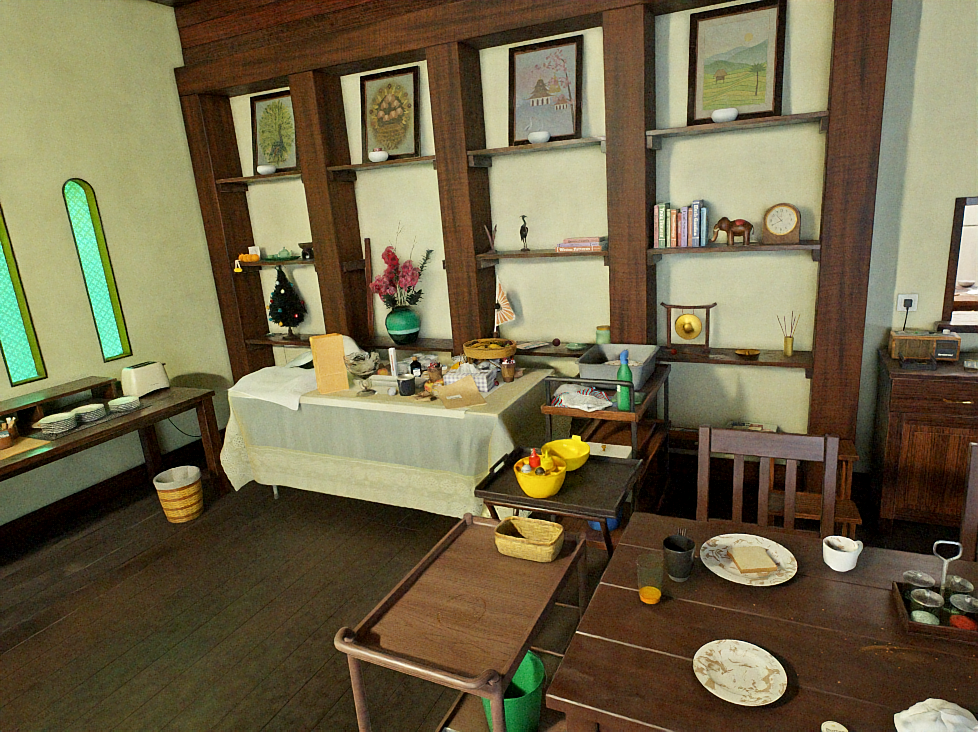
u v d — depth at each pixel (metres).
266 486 4.061
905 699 1.178
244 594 2.908
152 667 2.470
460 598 1.625
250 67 4.024
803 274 3.225
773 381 3.430
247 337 4.761
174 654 2.536
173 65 4.307
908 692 1.193
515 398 3.136
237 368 4.840
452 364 3.889
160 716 2.221
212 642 2.592
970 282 4.803
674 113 3.281
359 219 4.313
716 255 3.381
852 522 2.753
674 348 3.559
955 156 2.830
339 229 4.136
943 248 2.941
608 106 3.149
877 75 2.651
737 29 3.034
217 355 4.754
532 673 1.960
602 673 1.296
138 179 4.116
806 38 2.950
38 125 3.558
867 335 3.174
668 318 3.474
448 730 1.785
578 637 1.407
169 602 2.889
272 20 3.978
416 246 4.175
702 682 1.229
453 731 1.777
